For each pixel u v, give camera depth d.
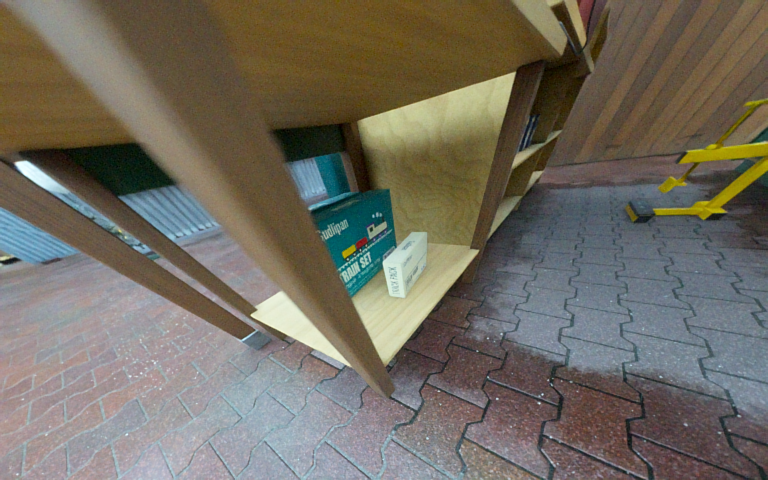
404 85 0.356
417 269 0.630
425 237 0.606
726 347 0.519
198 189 0.101
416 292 0.606
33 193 0.325
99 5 0.054
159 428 0.601
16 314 1.548
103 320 1.222
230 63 0.077
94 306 1.417
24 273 2.716
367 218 0.570
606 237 1.026
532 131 1.061
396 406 0.538
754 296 0.621
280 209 0.114
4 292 2.112
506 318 0.716
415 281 0.651
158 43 0.063
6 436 0.669
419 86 0.384
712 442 0.387
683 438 0.398
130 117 0.080
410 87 0.377
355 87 0.310
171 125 0.073
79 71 0.073
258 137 0.093
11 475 0.563
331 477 0.441
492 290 0.848
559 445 0.421
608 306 0.683
